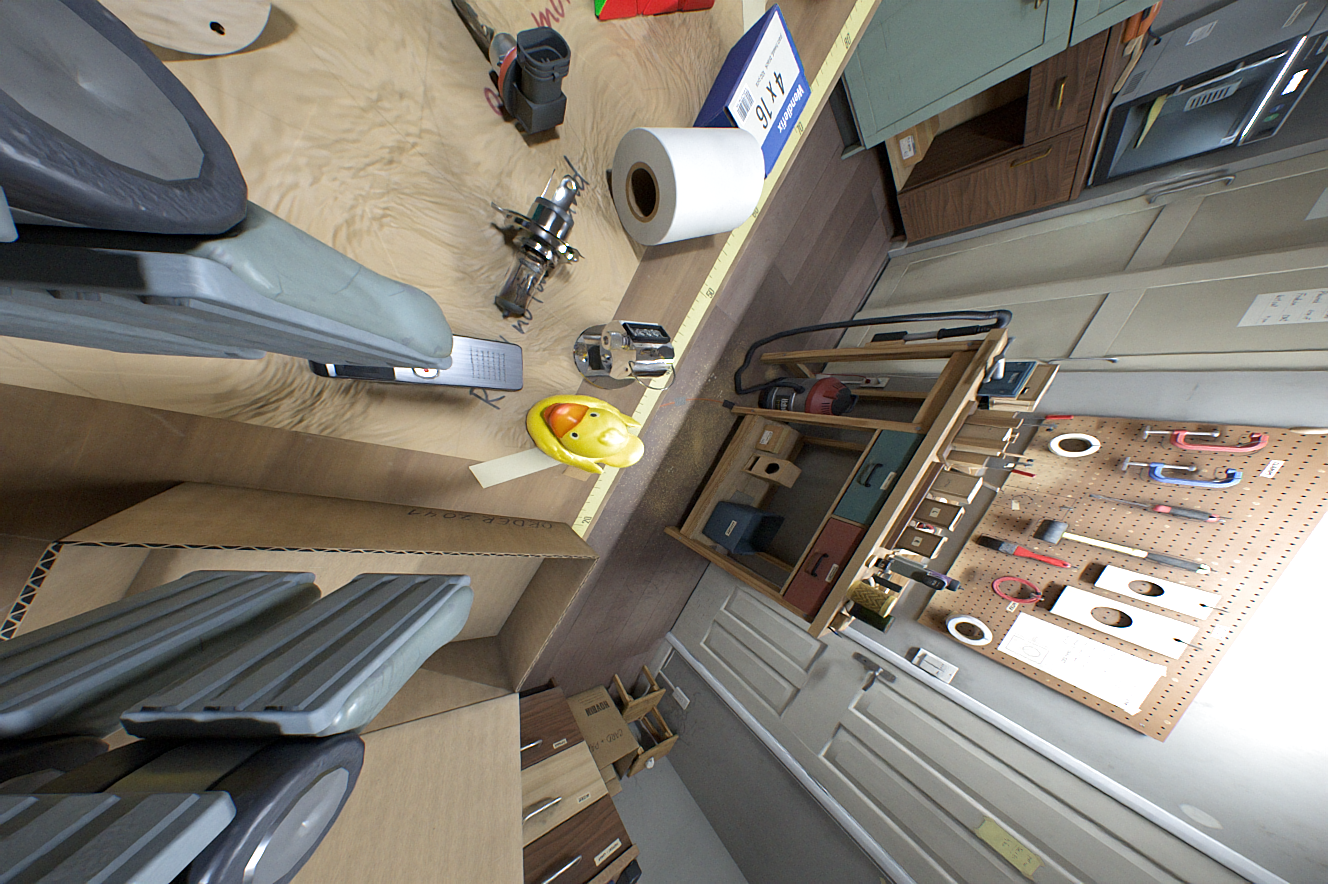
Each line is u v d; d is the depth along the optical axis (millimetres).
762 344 1485
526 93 141
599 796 1116
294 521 137
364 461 175
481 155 157
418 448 187
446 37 137
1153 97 1051
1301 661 777
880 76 1105
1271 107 997
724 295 1316
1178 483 941
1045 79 1070
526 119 152
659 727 1921
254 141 119
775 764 1451
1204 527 911
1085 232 1377
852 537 1036
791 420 1388
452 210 158
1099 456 1088
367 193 140
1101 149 1225
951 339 1564
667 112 198
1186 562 886
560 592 232
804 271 1555
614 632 1753
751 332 1496
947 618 1187
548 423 180
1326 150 1027
